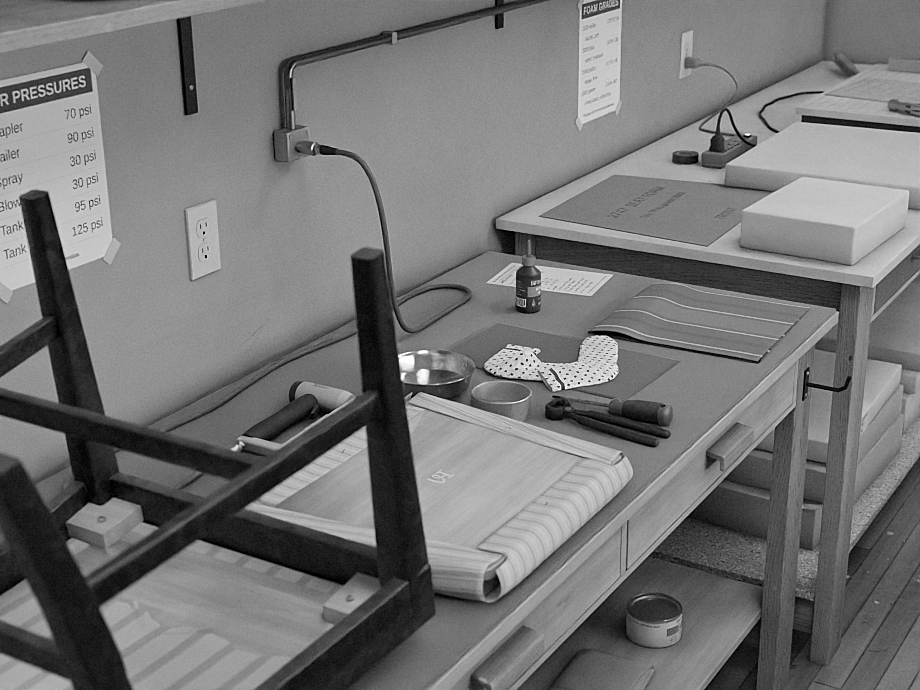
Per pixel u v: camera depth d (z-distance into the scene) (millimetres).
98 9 1721
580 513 1892
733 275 2892
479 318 2684
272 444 2127
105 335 2156
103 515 1801
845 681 2989
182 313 2295
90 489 1816
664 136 3796
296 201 2496
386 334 1467
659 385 2376
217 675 1536
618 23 3442
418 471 1981
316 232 2561
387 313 1462
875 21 4671
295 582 1683
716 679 2999
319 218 2562
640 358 2486
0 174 1932
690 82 3880
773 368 2450
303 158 2491
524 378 2397
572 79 3294
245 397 2350
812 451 3164
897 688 2962
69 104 2014
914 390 3705
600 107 3439
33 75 1950
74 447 1797
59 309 1707
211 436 2210
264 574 1703
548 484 1939
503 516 1857
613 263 3025
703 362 2468
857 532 3242
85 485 1818
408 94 2733
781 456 2737
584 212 3110
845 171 3212
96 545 1782
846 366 2806
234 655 1571
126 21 1717
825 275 2739
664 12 3658
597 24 3350
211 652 1576
